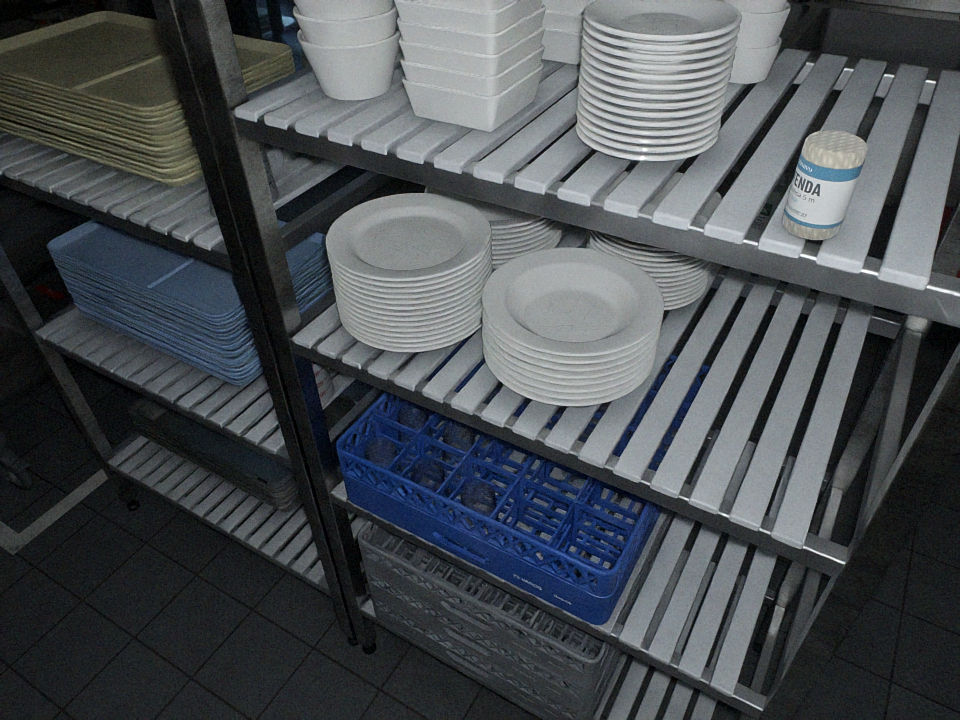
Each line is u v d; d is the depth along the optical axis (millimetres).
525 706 1395
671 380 953
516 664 1291
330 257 956
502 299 905
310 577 1603
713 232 600
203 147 882
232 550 1921
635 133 645
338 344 1026
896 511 664
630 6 676
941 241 944
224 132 845
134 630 1752
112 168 1206
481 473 1288
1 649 1723
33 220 2173
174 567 1885
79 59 1270
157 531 1973
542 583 1075
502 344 865
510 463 1281
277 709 1600
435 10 686
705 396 928
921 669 1635
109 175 1194
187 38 794
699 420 896
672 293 1024
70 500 2062
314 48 778
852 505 1986
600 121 660
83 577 1868
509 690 1376
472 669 1413
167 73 1204
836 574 759
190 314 1339
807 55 908
